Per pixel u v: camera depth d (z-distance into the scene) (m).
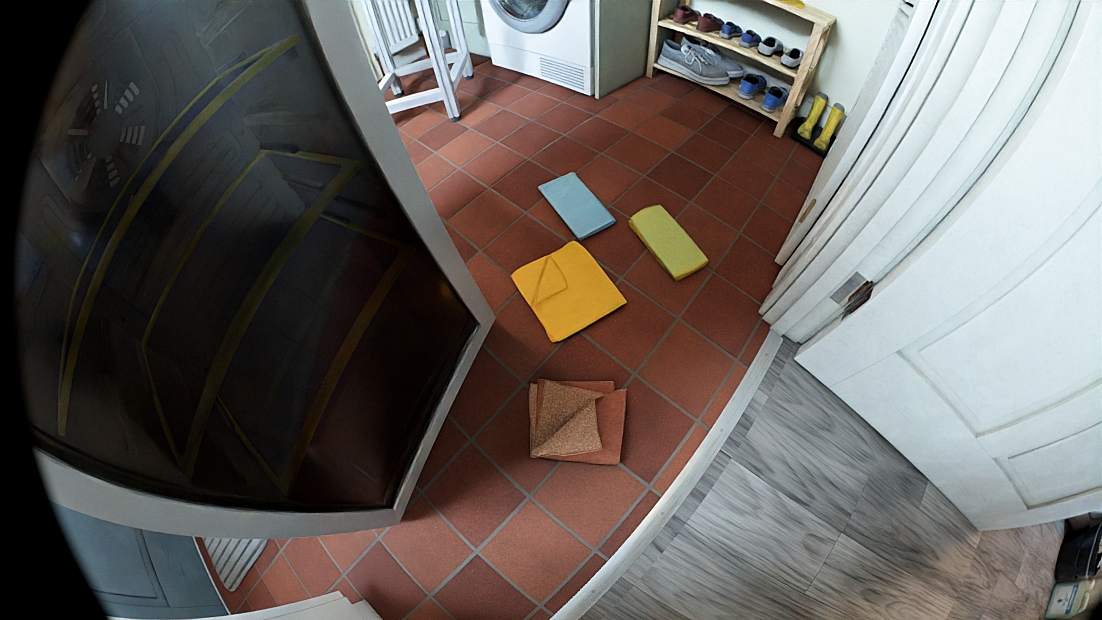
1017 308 0.212
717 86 1.105
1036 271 0.171
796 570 0.452
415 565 0.458
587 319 0.707
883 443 0.563
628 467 0.576
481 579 0.460
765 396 0.636
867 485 0.521
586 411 0.583
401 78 1.351
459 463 0.570
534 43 1.066
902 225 0.349
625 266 0.784
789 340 0.695
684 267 0.756
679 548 0.498
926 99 0.225
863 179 0.362
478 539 0.500
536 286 0.747
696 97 1.174
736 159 0.987
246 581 0.320
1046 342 0.175
